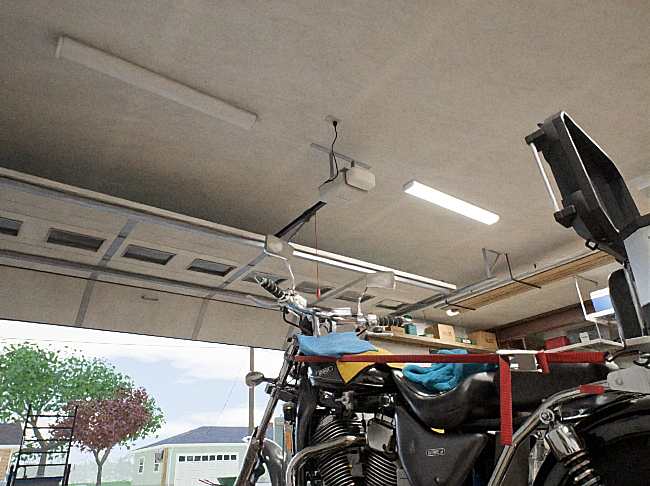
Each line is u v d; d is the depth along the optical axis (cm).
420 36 277.7
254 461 192.9
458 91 320.1
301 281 519.8
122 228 392.5
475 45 285.6
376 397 156.7
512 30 277.0
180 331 542.5
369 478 155.4
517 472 128.8
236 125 340.7
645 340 81.9
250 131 337.4
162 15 257.4
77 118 326.8
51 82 296.6
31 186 328.9
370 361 152.5
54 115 323.2
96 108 318.9
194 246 429.2
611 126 361.9
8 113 319.5
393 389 160.6
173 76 296.6
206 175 395.4
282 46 279.6
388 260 575.5
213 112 318.4
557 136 118.3
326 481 162.0
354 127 348.7
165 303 525.2
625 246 104.8
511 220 495.0
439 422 127.7
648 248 97.6
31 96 306.5
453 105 332.3
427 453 128.7
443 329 787.1
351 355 159.7
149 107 320.3
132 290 503.7
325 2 254.7
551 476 110.9
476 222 495.4
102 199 351.7
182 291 524.6
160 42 273.1
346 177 348.9
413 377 151.0
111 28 263.3
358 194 361.0
